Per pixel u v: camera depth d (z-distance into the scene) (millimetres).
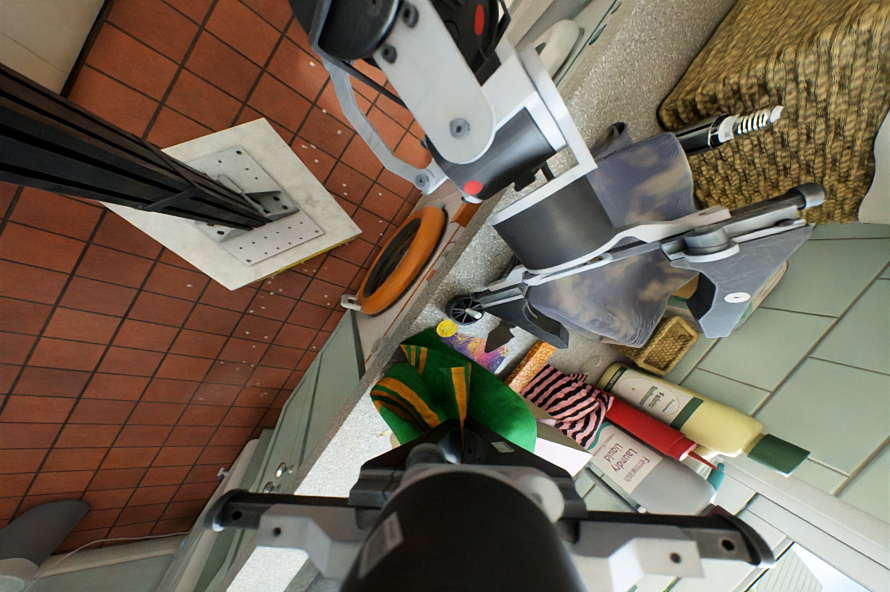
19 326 717
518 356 370
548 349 372
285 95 760
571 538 70
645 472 378
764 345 424
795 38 201
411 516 51
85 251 714
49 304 725
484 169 110
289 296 986
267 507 79
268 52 711
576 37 444
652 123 299
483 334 320
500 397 176
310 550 68
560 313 289
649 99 283
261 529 72
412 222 685
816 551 388
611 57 243
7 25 473
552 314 332
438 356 234
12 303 695
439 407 182
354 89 822
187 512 1168
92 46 591
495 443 118
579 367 461
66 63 573
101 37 591
